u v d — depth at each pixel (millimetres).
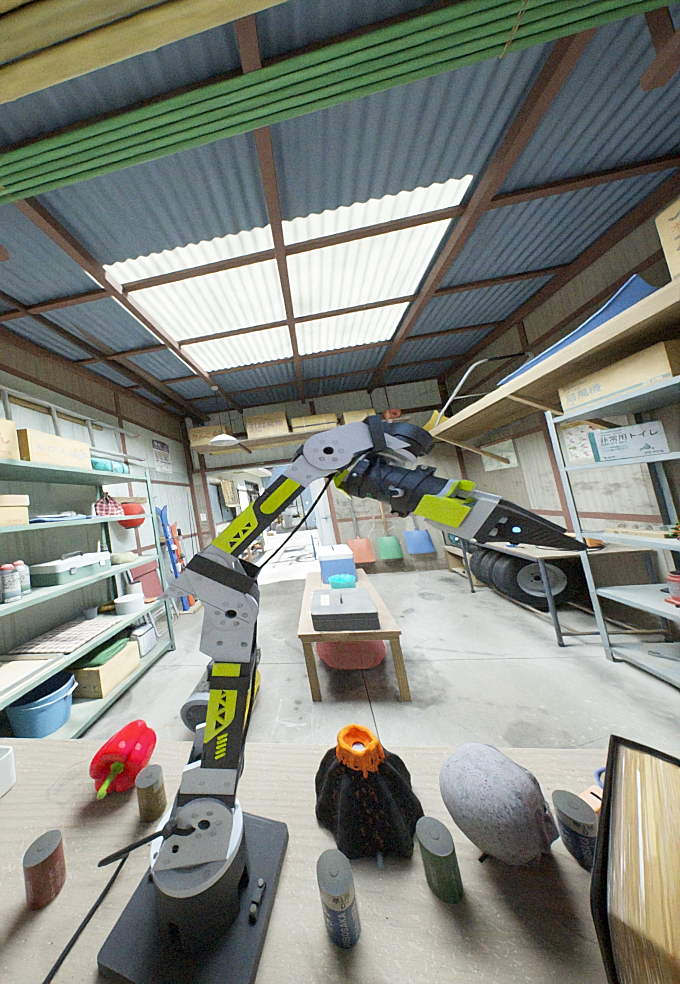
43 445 1386
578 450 1923
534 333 2102
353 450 301
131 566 1802
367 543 3417
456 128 983
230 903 265
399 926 259
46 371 2005
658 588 1418
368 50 528
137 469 2819
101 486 2239
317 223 1273
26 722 1218
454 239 1365
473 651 1680
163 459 3343
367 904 275
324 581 2151
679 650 1386
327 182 1113
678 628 1549
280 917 272
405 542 3465
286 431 3065
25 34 472
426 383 3591
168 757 465
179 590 288
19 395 1702
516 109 949
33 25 464
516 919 256
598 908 150
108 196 1073
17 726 1218
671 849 167
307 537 7607
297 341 2315
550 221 1411
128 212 1132
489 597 2437
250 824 344
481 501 201
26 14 457
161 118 589
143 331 1931
